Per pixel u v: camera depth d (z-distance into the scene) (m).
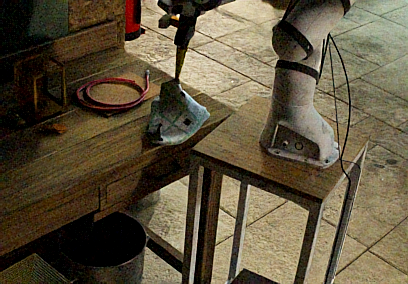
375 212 3.091
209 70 4.194
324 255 2.815
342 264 2.773
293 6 1.583
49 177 1.688
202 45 4.515
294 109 1.752
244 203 2.262
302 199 1.688
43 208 1.625
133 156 1.795
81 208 1.762
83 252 2.452
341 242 2.124
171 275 2.653
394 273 2.741
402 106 4.000
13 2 2.000
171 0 1.759
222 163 1.769
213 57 4.358
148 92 2.089
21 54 2.088
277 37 1.598
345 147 1.865
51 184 1.664
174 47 4.445
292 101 1.741
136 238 2.389
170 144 1.847
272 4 5.273
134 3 2.474
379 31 4.997
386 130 3.740
